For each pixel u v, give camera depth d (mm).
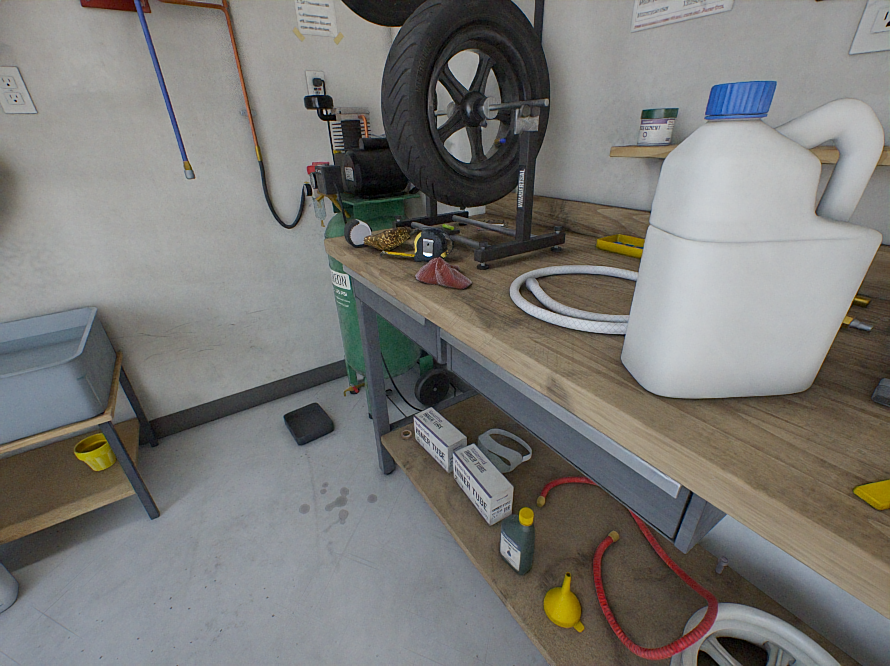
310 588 1126
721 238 339
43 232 1278
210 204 1496
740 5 694
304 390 2002
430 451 1284
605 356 503
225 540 1269
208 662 974
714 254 346
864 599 272
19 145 1181
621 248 887
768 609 858
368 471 1509
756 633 766
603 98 946
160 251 1466
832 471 328
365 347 1232
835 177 364
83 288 1386
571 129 1041
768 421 385
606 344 530
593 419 438
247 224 1589
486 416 1465
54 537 1298
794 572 882
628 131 918
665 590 900
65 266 1338
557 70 1028
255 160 1522
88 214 1321
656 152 752
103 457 1336
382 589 1117
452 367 745
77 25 1155
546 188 1165
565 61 1002
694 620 760
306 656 979
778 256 344
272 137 1524
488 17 780
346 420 1782
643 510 453
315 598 1101
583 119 1005
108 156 1295
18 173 1201
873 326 552
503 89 928
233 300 1667
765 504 310
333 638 1012
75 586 1152
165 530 1308
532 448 1311
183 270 1529
